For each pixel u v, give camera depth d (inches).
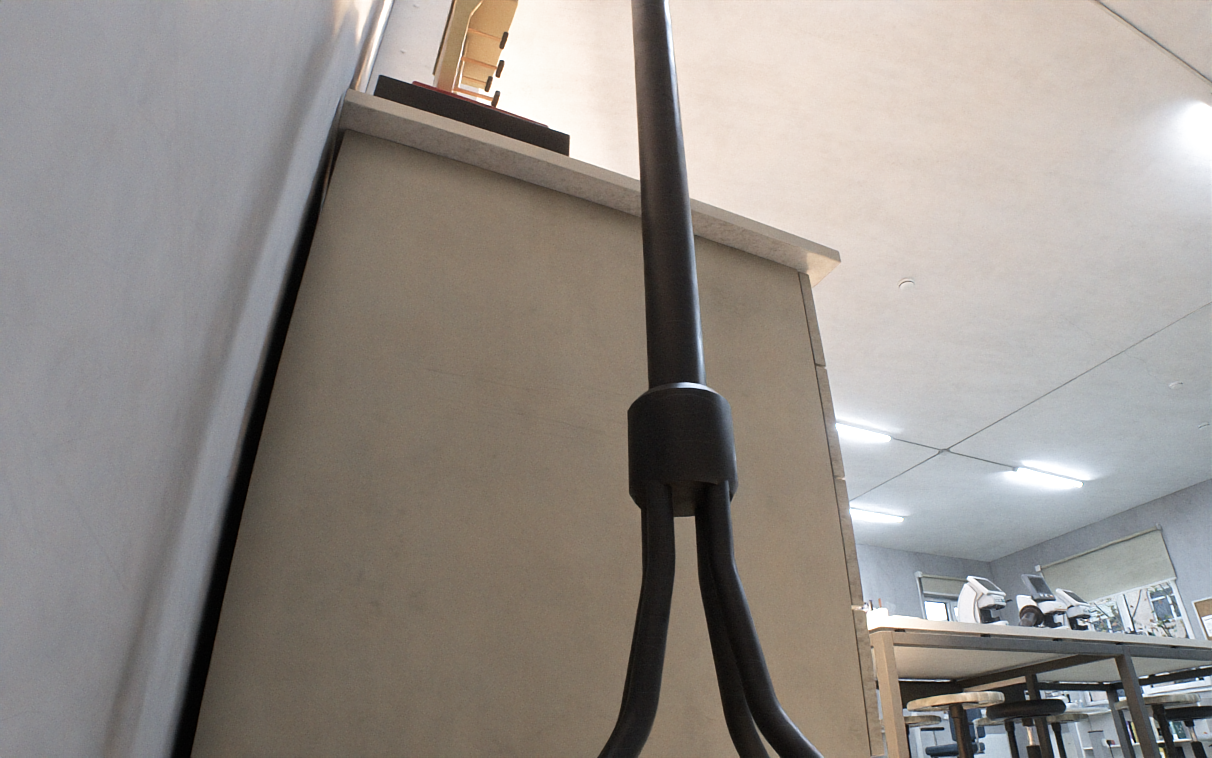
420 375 25.02
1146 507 319.95
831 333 201.07
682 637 24.34
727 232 34.37
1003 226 161.82
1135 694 109.46
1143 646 115.92
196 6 6.41
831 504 29.98
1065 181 148.67
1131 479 295.08
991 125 136.77
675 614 24.66
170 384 9.45
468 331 26.68
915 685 136.87
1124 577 320.92
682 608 24.87
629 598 24.25
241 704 18.11
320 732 18.59
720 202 158.12
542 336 27.95
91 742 8.44
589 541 24.67
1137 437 258.82
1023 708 107.49
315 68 17.10
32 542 5.35
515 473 24.75
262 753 17.77
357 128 28.97
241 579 19.60
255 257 15.20
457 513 23.23
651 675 14.11
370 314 25.33
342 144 28.41
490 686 21.04
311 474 21.85
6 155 3.71
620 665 22.99
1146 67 123.00
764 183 152.91
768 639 25.66
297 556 20.55
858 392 229.39
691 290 20.04
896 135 140.26
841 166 148.03
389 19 53.31
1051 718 145.95
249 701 18.23
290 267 24.82
